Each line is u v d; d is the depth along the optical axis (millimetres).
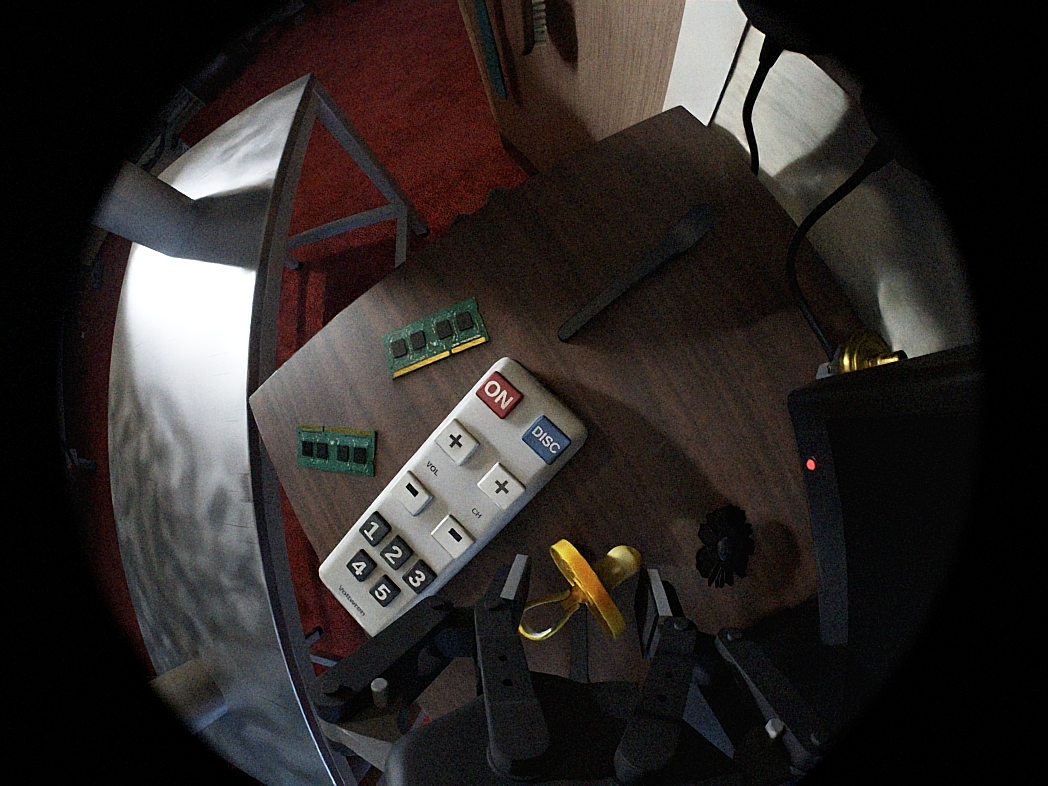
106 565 1049
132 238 265
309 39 1050
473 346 212
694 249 198
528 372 192
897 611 62
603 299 190
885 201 122
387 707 69
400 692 75
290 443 229
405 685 83
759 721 60
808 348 183
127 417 334
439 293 219
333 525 220
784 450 182
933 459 52
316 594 808
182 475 302
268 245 314
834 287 181
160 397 318
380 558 191
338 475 221
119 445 337
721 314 193
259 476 296
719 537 175
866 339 136
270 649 270
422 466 191
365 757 57
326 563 198
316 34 1046
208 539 290
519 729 56
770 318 188
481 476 186
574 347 205
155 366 324
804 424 113
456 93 859
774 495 181
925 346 142
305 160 928
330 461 221
